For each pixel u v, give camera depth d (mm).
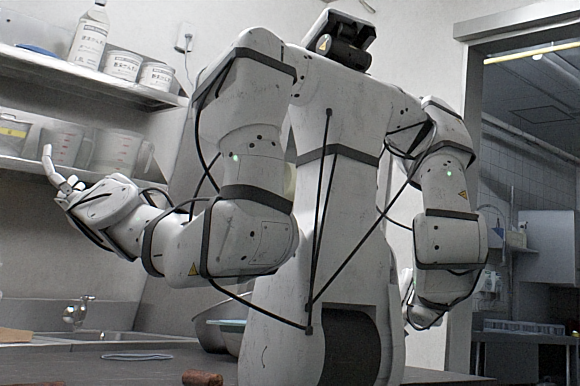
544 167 7010
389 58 3171
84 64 2356
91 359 1508
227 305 1784
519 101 5697
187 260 893
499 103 5794
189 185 2617
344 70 1195
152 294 2502
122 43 2670
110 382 1139
